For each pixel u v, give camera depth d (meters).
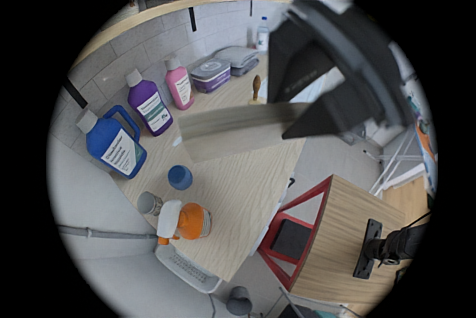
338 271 0.261
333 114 0.061
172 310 0.463
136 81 0.285
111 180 0.444
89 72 0.194
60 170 0.211
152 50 0.338
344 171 1.389
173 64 0.356
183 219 0.193
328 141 1.560
